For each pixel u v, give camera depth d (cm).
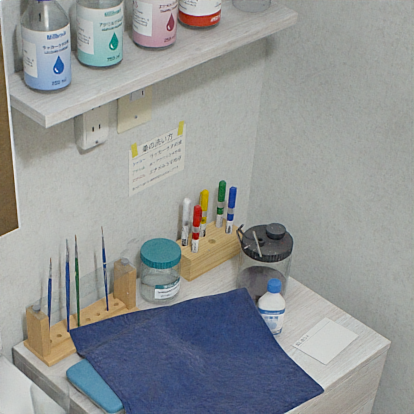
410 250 160.8
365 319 176.9
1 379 154.8
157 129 156.6
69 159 146.6
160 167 162.3
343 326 165.4
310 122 164.4
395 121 150.6
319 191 170.5
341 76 154.6
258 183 181.8
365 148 157.8
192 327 160.8
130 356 155.0
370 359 160.9
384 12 142.8
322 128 163.0
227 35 137.8
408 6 139.2
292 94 164.6
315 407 156.2
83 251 160.9
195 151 166.6
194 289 171.9
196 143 165.5
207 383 154.2
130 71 129.5
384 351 163.7
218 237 174.8
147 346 156.8
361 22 146.8
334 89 157.0
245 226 190.7
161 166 162.4
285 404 151.2
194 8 136.2
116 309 165.0
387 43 145.0
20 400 151.5
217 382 154.5
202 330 160.4
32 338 156.7
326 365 158.4
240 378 155.2
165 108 155.1
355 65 151.5
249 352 159.4
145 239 170.7
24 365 160.2
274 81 166.4
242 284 170.7
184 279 173.8
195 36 137.4
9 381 154.5
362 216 165.5
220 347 159.8
